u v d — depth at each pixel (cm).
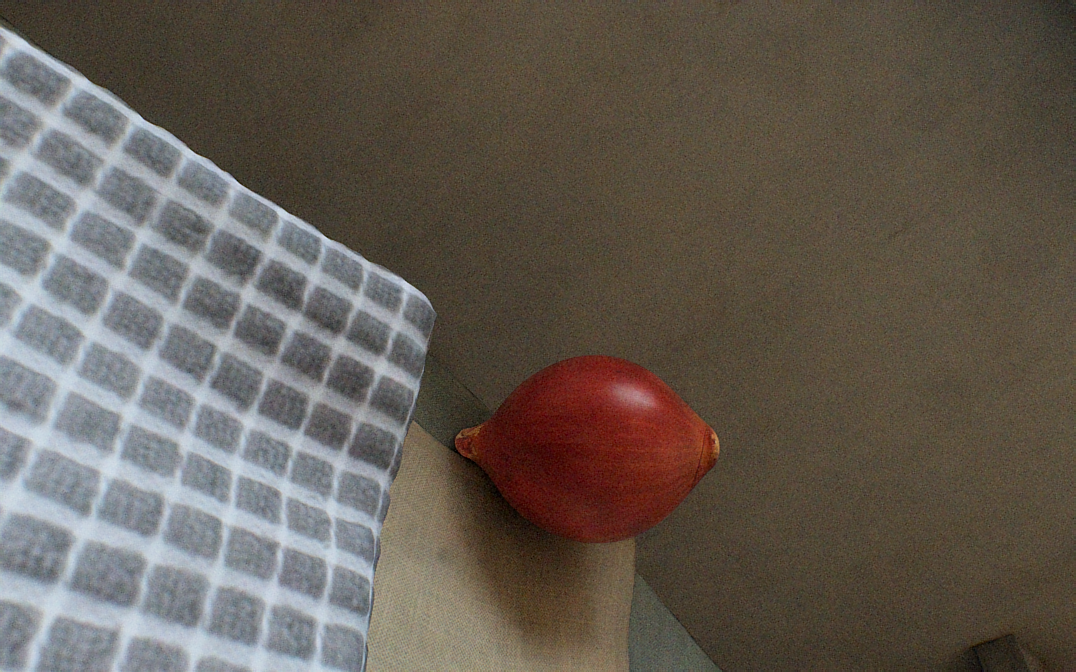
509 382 55.0
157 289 14.2
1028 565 62.1
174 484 12.8
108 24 41.6
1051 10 37.0
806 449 56.4
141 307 13.8
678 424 26.3
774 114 41.4
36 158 13.3
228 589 12.6
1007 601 65.2
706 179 44.0
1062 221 43.7
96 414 12.3
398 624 22.4
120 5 40.9
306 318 16.2
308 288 16.3
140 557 11.6
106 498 11.7
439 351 53.8
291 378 15.8
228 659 12.0
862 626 69.3
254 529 13.6
